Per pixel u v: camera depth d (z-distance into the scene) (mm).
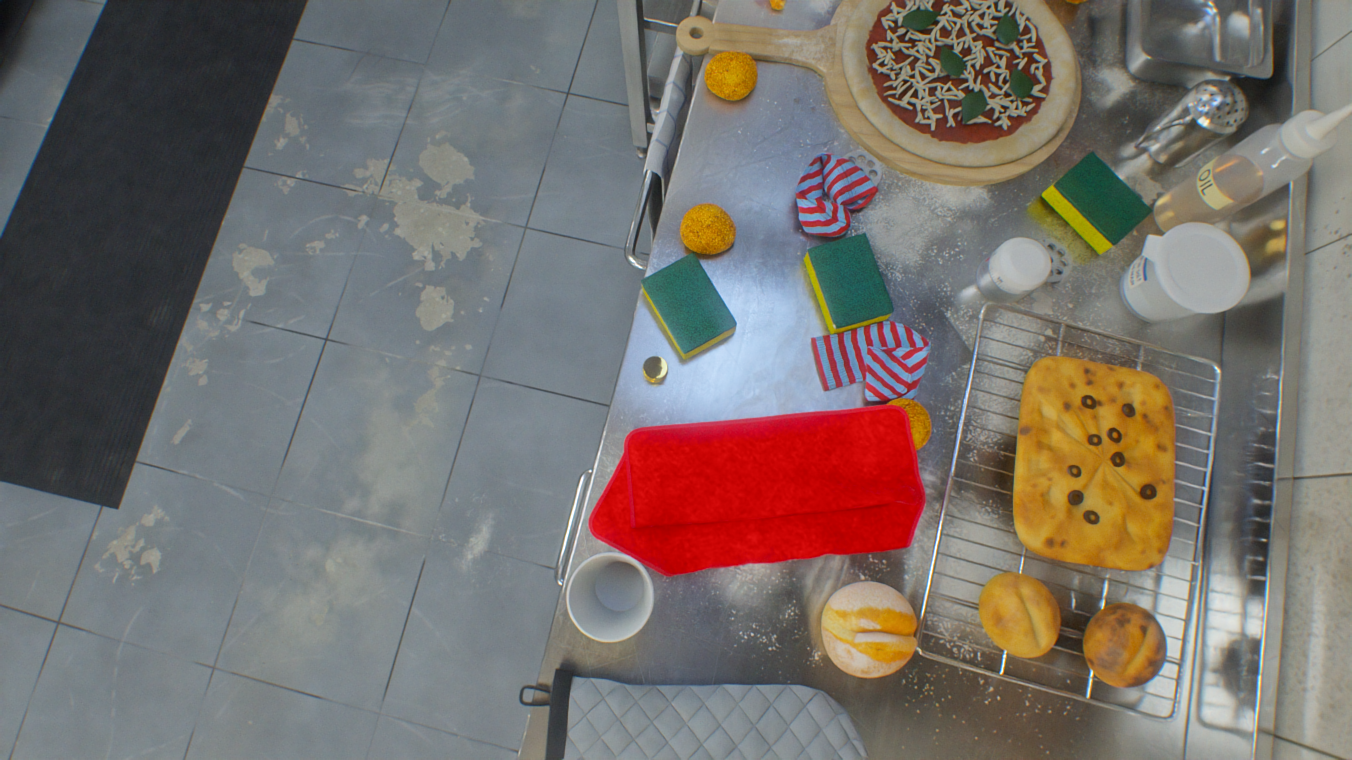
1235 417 721
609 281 1700
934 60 814
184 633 1539
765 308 776
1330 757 564
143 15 1859
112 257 1715
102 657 1529
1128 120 822
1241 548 673
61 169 1768
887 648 643
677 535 722
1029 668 699
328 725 1500
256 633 1539
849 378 755
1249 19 797
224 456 1619
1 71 1833
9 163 1776
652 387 759
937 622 709
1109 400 696
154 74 1820
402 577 1563
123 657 1529
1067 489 679
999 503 732
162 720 1503
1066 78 808
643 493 728
